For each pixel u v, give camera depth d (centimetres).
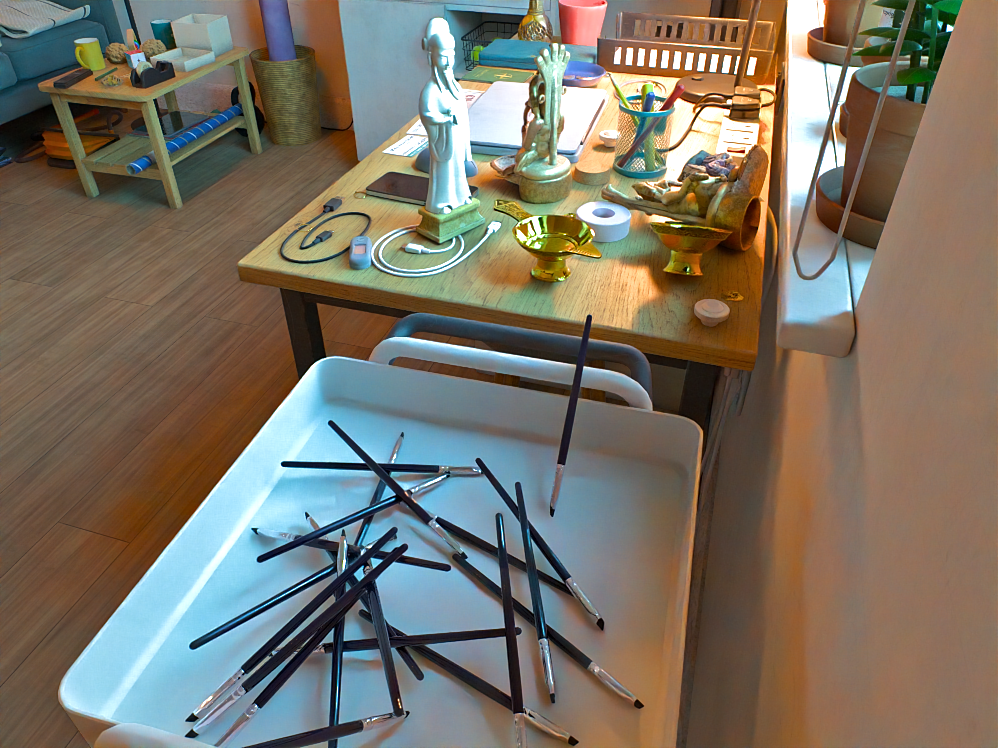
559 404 62.2
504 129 119.5
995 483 22.6
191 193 282.4
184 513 154.5
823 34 93.9
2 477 162.9
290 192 283.1
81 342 203.9
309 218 98.5
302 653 46.2
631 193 104.8
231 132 335.3
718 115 131.1
